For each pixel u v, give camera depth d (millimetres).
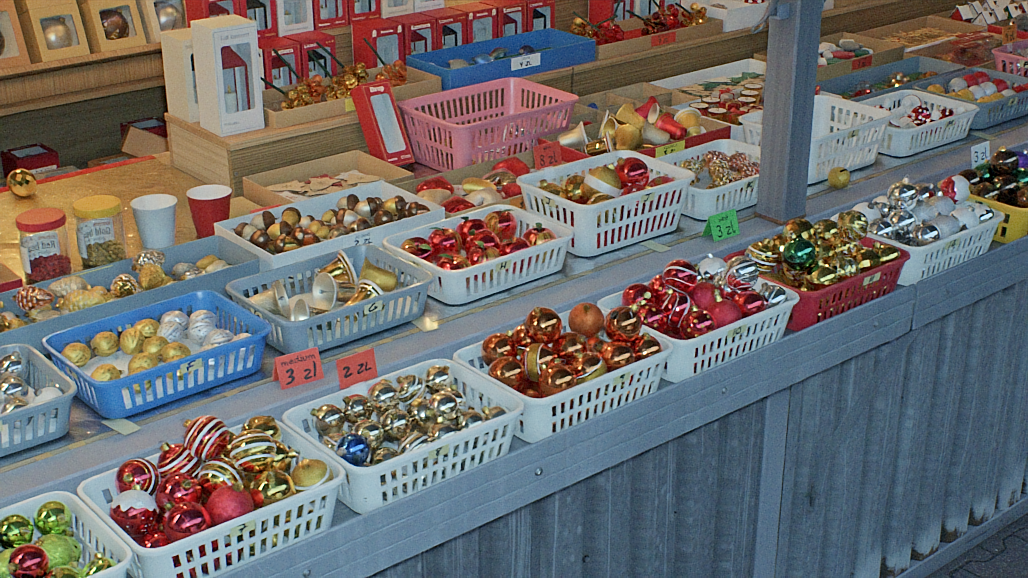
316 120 2548
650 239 2271
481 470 1642
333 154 2573
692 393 1856
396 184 2421
